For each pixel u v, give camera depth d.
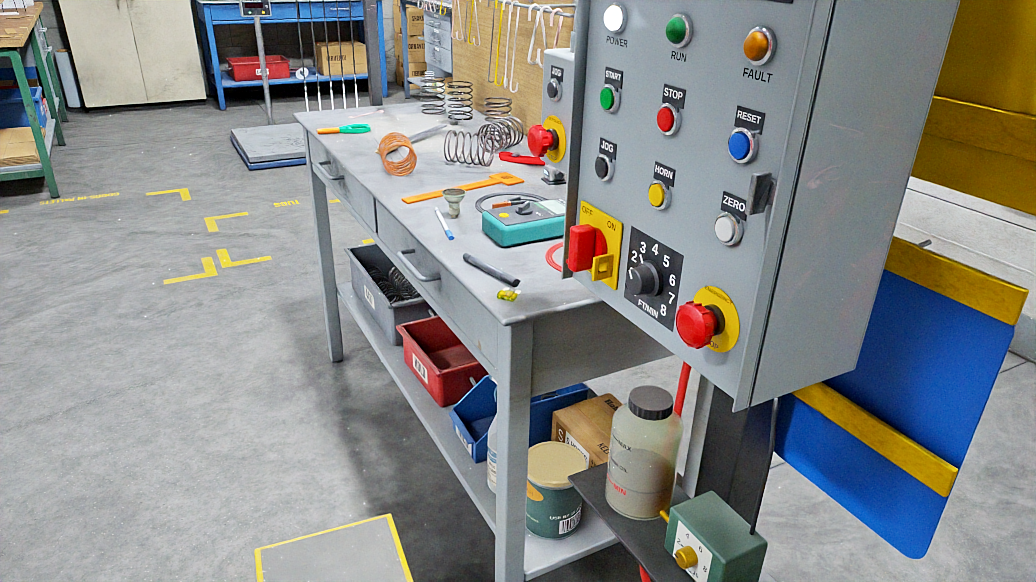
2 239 3.483
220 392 2.406
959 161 0.644
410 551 1.817
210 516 1.905
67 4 5.332
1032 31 0.572
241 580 1.724
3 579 1.708
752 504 0.956
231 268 3.262
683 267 0.678
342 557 1.418
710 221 0.632
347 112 2.228
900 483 0.782
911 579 1.781
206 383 2.450
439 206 1.504
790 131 0.517
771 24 0.531
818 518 1.959
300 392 2.418
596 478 1.023
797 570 1.796
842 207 0.584
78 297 2.976
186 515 1.906
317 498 1.975
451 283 1.320
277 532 1.862
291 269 3.270
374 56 2.256
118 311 2.880
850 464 0.839
